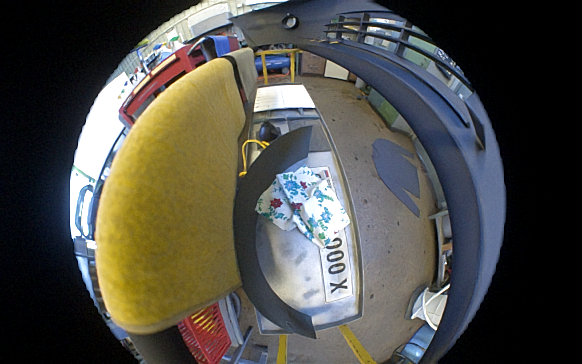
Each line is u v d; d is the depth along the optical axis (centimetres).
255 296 23.3
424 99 5.7
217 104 12.6
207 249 10.4
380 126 100.6
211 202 12.8
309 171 46.5
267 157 32.1
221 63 10.0
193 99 7.2
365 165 82.9
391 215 70.7
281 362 13.5
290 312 29.2
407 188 76.4
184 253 7.1
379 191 76.3
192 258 7.9
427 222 66.9
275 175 43.7
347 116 102.1
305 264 37.2
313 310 31.9
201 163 10.6
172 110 5.3
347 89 129.8
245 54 18.8
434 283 45.8
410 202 72.5
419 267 55.7
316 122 54.9
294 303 33.0
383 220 69.9
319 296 33.6
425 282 49.4
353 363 30.9
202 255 9.3
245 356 39.2
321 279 35.5
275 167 39.9
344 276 35.1
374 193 75.9
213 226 12.6
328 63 112.4
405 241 64.2
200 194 10.6
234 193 19.4
